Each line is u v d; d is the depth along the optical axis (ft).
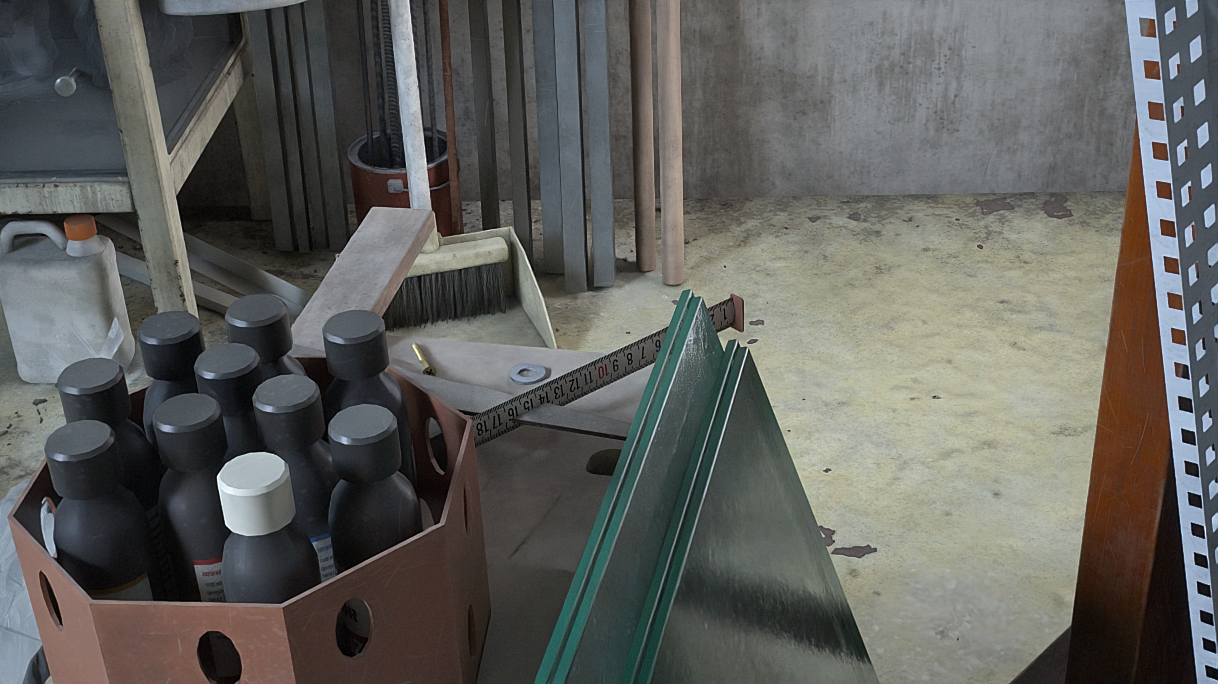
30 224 6.888
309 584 2.126
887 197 8.297
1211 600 1.839
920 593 5.753
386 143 7.691
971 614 5.651
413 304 7.341
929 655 5.485
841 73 8.010
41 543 2.325
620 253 7.919
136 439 2.330
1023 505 6.146
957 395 6.778
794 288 7.570
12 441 6.781
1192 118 1.470
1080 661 3.027
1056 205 8.157
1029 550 5.925
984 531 6.027
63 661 2.286
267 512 2.058
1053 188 8.263
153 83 6.510
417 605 2.204
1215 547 1.693
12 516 2.234
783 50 7.965
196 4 6.266
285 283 7.619
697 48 7.980
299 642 2.092
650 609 2.260
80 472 2.127
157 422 2.176
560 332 7.328
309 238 8.034
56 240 6.914
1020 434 6.528
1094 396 6.731
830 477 6.343
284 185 7.927
